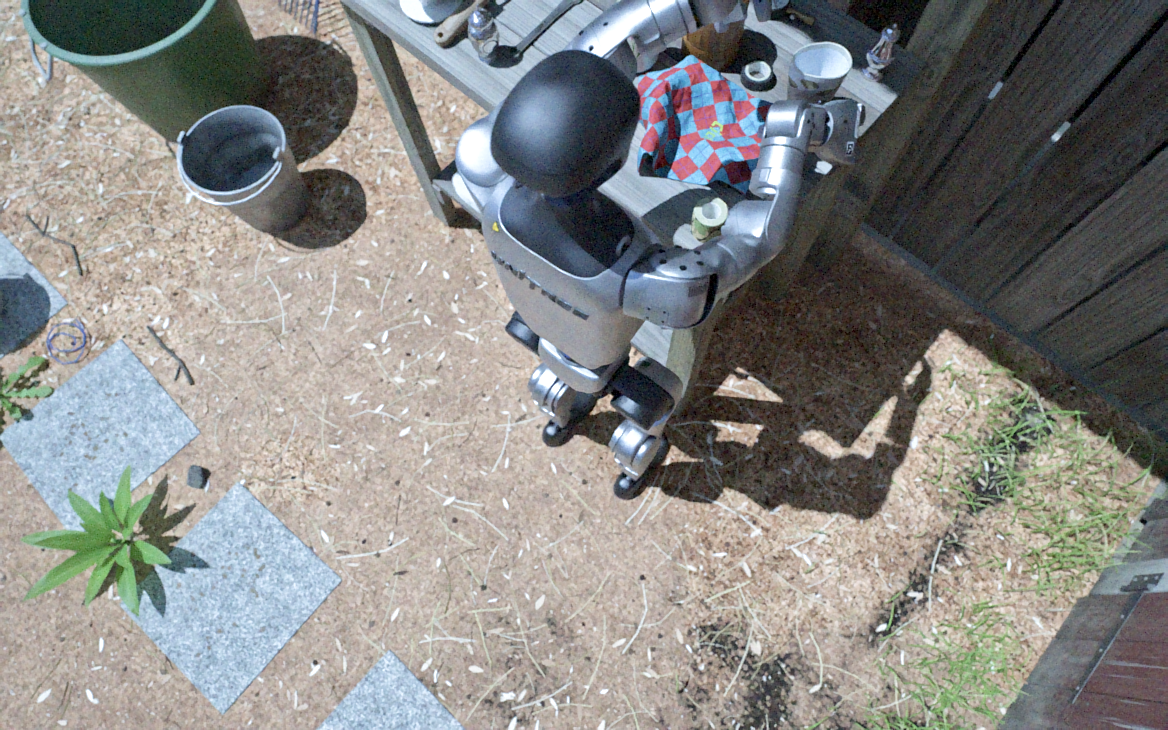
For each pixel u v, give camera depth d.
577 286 0.763
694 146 1.108
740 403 1.880
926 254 1.906
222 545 1.770
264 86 2.182
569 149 0.593
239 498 1.808
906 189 1.781
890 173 1.625
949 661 1.647
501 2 1.229
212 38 1.882
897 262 2.012
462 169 0.796
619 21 0.777
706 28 1.091
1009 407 1.817
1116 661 1.408
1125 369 1.724
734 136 1.124
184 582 1.741
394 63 1.486
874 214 1.931
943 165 1.720
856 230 1.884
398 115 1.626
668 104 1.085
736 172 1.055
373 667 1.673
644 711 1.637
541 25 1.199
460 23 1.182
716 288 0.806
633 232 0.767
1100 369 1.780
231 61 1.985
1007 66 1.363
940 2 1.180
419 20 1.201
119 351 1.948
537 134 0.588
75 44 1.969
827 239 1.873
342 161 2.149
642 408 1.150
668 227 1.076
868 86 1.159
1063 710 1.442
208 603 1.724
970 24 1.172
